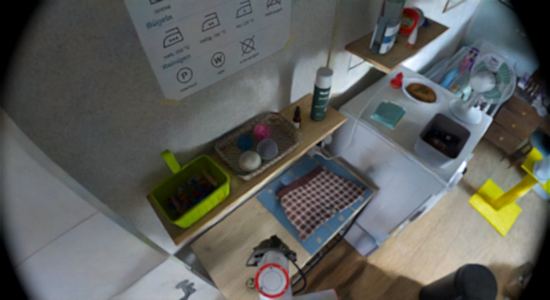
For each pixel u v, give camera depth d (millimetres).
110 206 684
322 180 1316
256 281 546
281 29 705
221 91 706
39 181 309
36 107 402
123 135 578
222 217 1228
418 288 1784
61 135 469
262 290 542
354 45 987
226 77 685
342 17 859
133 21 436
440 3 1411
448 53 2418
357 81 1293
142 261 623
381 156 1182
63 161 505
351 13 879
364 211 1569
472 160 2470
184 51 549
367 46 984
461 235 2010
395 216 1348
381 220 1474
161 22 473
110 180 630
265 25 657
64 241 405
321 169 1361
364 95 1267
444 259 1901
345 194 1270
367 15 957
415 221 2104
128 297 701
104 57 441
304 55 856
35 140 434
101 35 413
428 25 1095
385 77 1356
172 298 946
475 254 1905
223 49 616
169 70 554
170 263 735
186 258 1246
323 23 813
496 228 2011
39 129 429
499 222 2042
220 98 720
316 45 865
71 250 429
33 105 396
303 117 945
